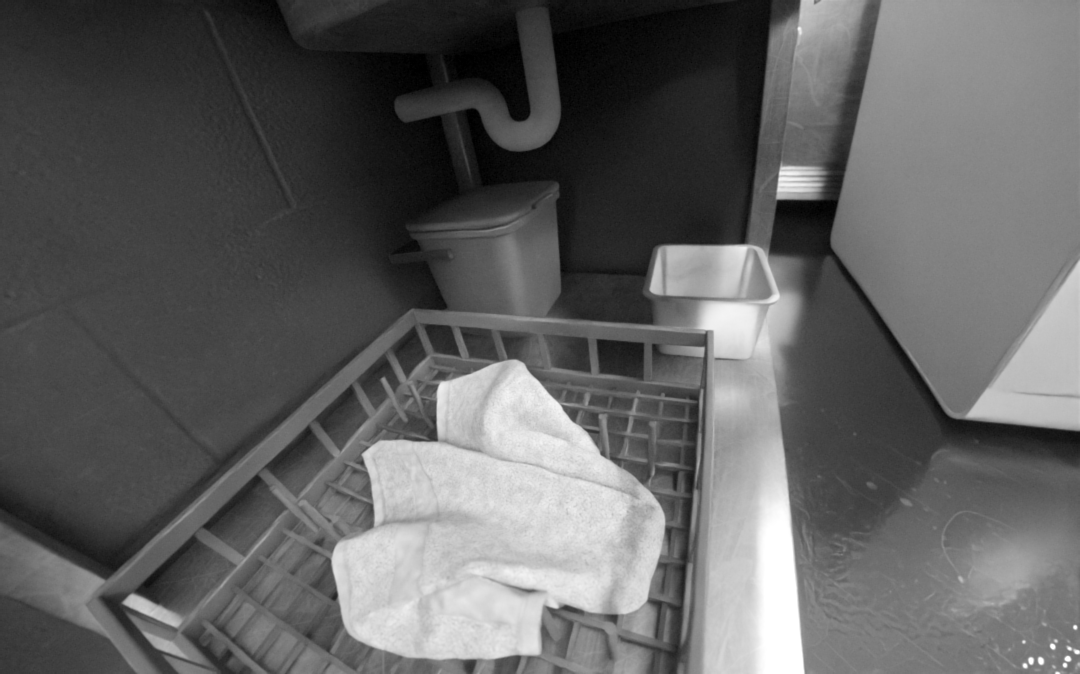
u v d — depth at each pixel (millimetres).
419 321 493
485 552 219
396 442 370
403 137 576
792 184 1205
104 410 275
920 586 359
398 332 463
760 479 316
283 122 397
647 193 619
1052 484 413
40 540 212
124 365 287
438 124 648
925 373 592
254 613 259
